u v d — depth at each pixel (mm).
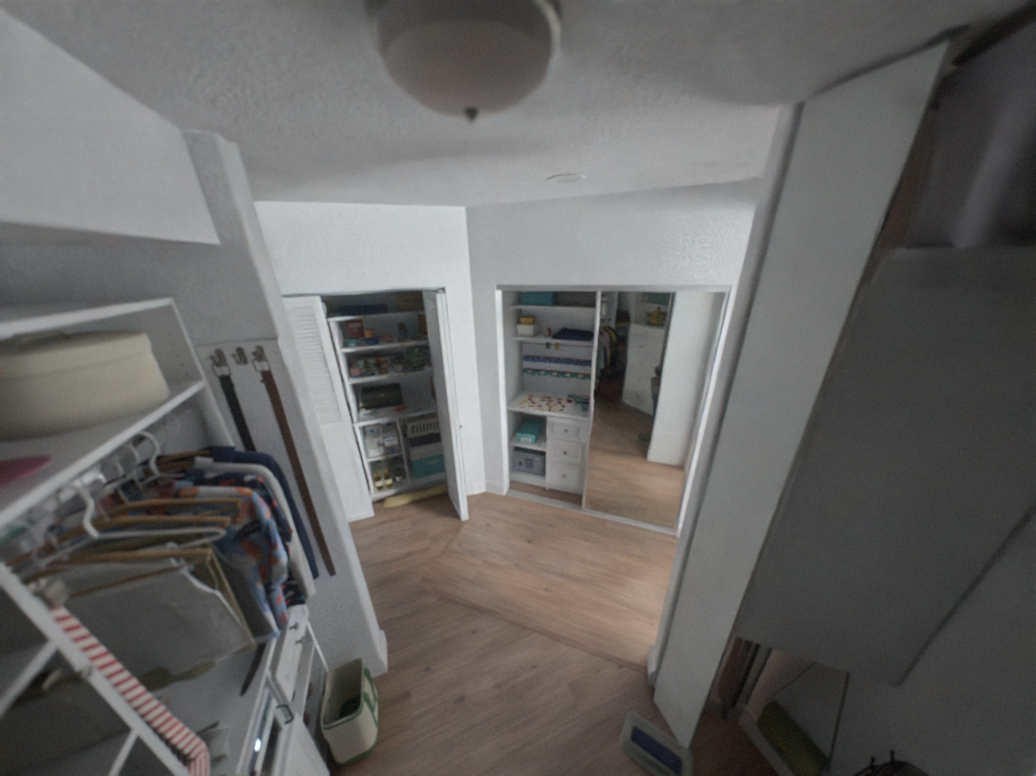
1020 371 681
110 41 527
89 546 788
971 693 899
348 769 1529
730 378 1086
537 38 466
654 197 1939
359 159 1230
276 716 1151
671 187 1893
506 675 1856
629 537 2743
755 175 1667
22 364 669
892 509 859
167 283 965
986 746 890
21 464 595
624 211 2019
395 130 906
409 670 1892
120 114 655
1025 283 638
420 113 807
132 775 677
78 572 711
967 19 535
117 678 656
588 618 2136
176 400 920
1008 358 680
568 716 1683
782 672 1396
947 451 773
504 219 2293
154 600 778
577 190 1902
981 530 807
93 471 722
